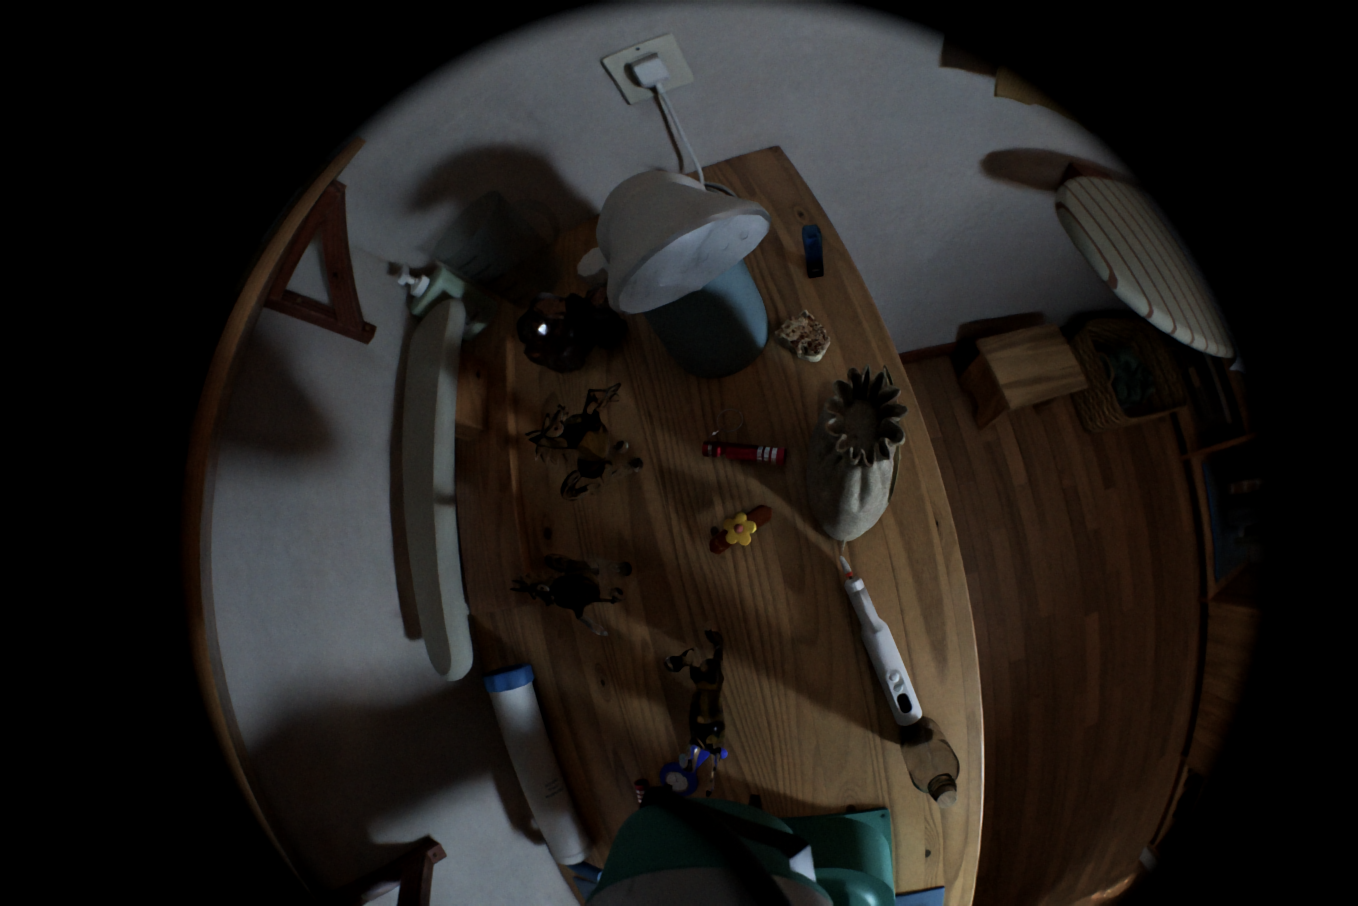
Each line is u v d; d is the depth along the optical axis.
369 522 0.305
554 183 0.324
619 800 0.354
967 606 0.270
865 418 0.174
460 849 0.270
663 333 0.272
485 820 0.325
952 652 0.271
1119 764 0.749
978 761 0.256
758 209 0.128
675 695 0.339
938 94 0.202
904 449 0.289
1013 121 0.199
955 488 1.039
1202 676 0.586
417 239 0.307
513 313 0.428
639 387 0.361
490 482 0.397
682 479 0.343
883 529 0.293
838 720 0.296
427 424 0.311
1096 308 0.700
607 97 0.217
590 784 0.366
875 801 0.280
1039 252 0.514
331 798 0.160
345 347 0.270
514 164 0.270
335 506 0.263
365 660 0.264
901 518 0.289
